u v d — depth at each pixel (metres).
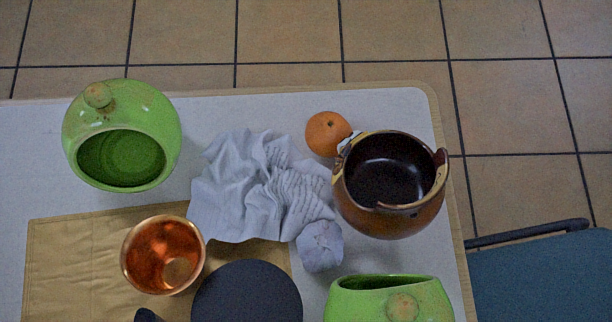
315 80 1.647
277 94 0.760
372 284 0.642
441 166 0.601
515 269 0.973
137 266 0.592
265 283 0.577
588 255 0.986
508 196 1.509
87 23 1.716
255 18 1.735
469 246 1.028
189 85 1.633
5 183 0.701
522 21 1.749
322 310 0.644
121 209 0.689
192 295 0.648
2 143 0.723
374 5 1.764
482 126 1.594
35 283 0.650
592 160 1.557
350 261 0.668
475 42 1.713
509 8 1.769
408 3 1.769
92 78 1.637
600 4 1.781
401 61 1.682
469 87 1.647
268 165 0.715
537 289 0.961
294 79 1.648
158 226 0.594
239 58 1.674
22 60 1.658
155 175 0.699
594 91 1.649
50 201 0.692
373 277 0.635
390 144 0.696
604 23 1.751
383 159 0.706
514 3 1.777
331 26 1.728
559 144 1.575
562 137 1.584
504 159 1.553
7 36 1.692
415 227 0.621
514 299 0.953
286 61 1.674
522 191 1.515
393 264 0.668
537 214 1.489
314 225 0.643
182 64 1.664
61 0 1.750
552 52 1.705
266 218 0.669
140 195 0.698
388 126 0.743
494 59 1.691
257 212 0.661
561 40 1.722
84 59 1.663
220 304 0.568
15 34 1.695
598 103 1.632
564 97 1.641
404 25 1.734
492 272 0.971
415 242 0.679
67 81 1.631
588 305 0.952
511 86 1.651
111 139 0.721
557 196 1.511
